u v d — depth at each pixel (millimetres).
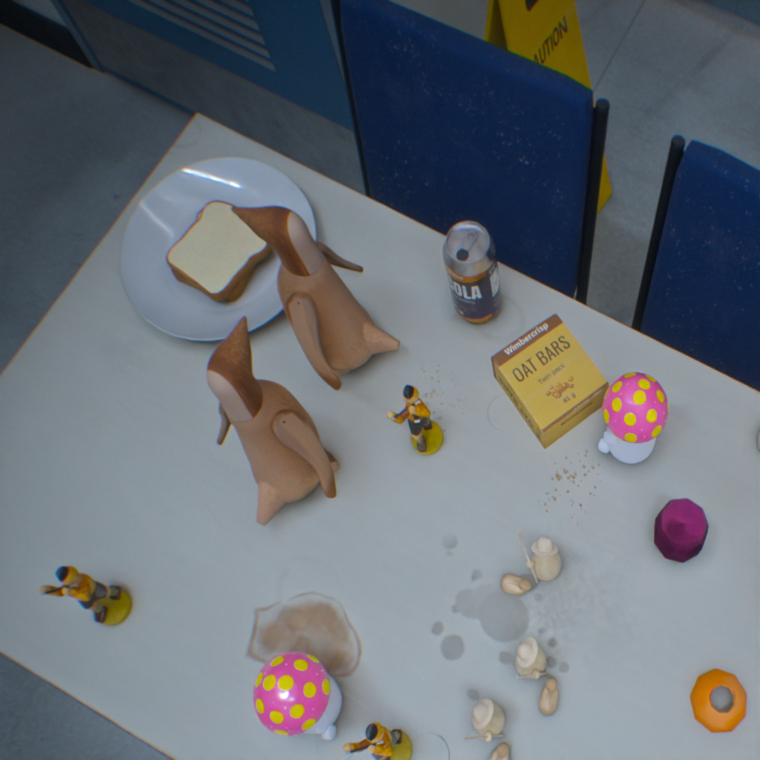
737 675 884
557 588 907
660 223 1120
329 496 868
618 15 2139
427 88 1102
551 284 1298
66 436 946
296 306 839
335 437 955
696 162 1001
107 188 1937
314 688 765
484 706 798
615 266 1909
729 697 876
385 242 1036
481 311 972
